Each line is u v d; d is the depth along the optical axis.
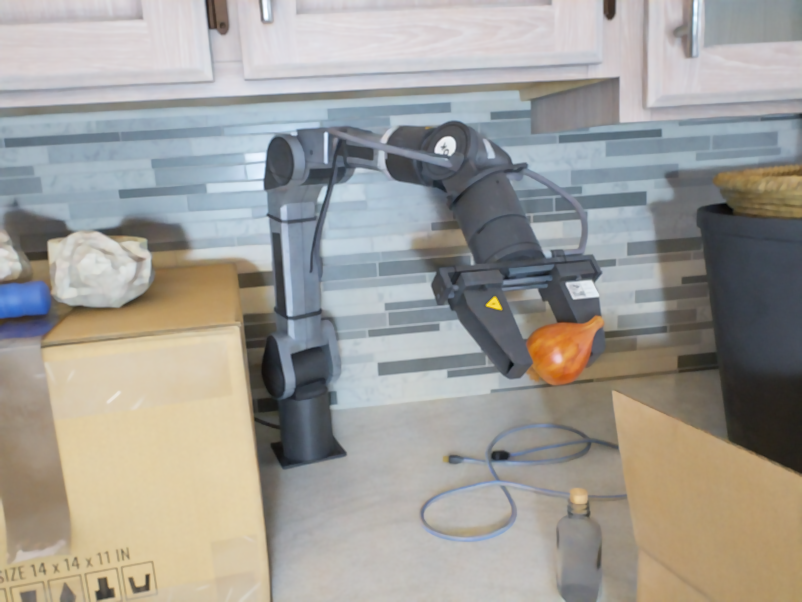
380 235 1.080
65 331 0.562
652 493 0.459
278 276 0.890
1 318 0.632
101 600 0.582
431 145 0.643
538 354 0.524
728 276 0.761
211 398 0.575
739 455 0.370
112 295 0.632
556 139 1.089
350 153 0.743
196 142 1.016
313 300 0.908
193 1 0.676
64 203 1.007
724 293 0.777
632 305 1.163
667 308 1.173
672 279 1.164
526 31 0.724
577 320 0.558
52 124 0.984
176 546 0.590
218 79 0.711
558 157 1.095
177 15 0.675
